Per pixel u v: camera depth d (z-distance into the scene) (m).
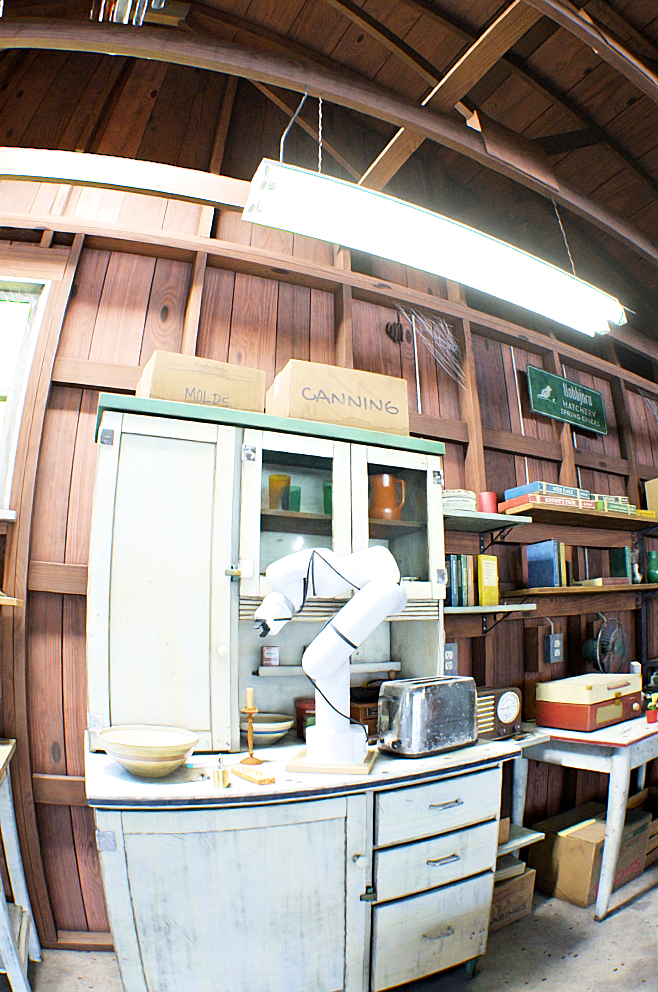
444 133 1.448
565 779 2.244
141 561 1.327
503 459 2.461
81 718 1.514
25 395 1.564
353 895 1.061
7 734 1.324
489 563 1.912
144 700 1.251
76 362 1.700
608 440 2.868
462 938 1.140
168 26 2.171
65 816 1.402
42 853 1.307
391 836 1.137
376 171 1.788
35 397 1.577
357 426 1.699
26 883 1.202
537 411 2.502
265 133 2.325
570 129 2.209
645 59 1.151
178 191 1.700
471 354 2.394
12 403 1.575
